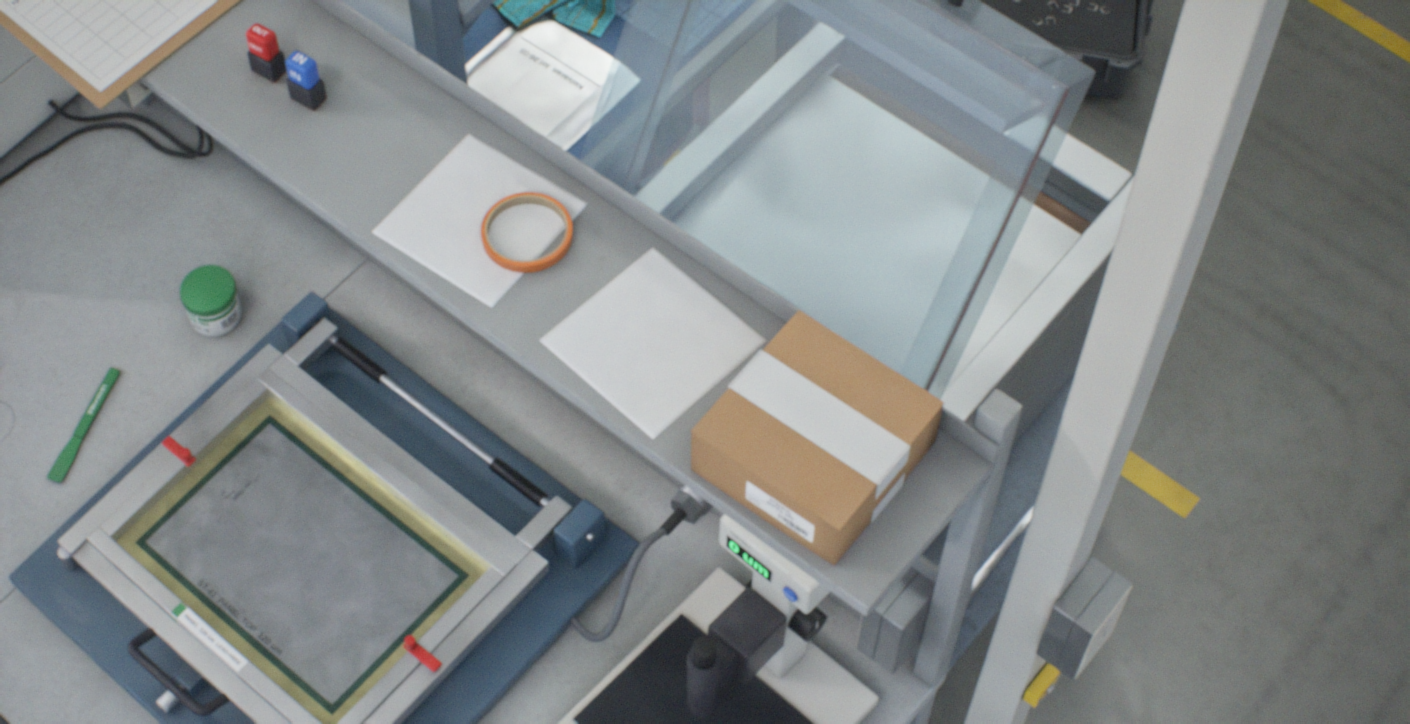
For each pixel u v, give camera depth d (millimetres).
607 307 1913
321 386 2371
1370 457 3474
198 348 2499
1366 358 3584
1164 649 3278
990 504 1926
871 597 1758
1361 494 3434
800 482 1738
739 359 1884
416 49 2255
